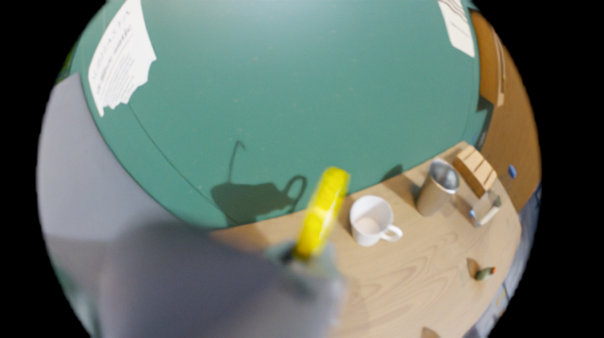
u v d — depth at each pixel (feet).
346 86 0.552
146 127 0.514
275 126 0.695
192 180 0.891
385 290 0.515
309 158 0.864
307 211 1.223
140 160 0.662
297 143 0.781
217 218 1.288
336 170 0.301
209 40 0.316
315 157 0.863
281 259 0.263
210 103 0.550
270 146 0.778
